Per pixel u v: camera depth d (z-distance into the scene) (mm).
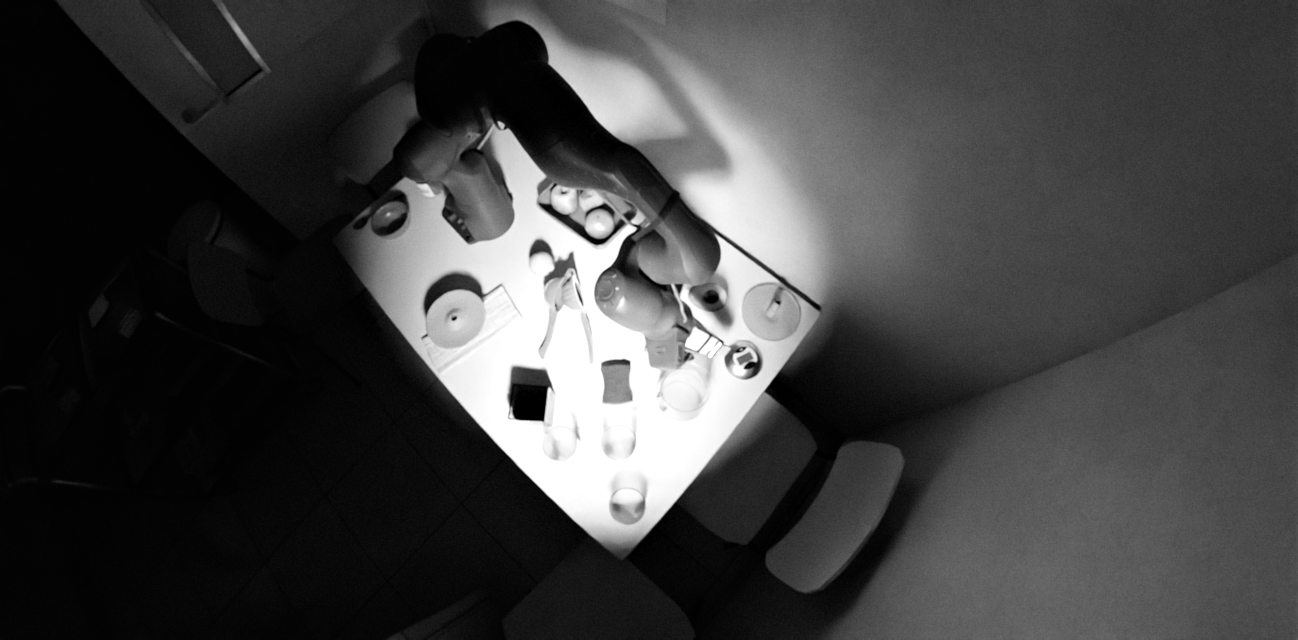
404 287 1044
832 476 1008
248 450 1348
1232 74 224
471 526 1443
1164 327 429
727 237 1171
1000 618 402
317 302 1315
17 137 841
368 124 1275
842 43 558
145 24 667
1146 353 442
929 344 888
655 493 872
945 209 635
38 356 1445
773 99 728
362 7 1197
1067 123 404
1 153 796
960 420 875
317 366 1656
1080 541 373
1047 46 365
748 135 838
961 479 716
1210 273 349
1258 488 197
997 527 534
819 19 553
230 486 1348
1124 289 467
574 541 1447
